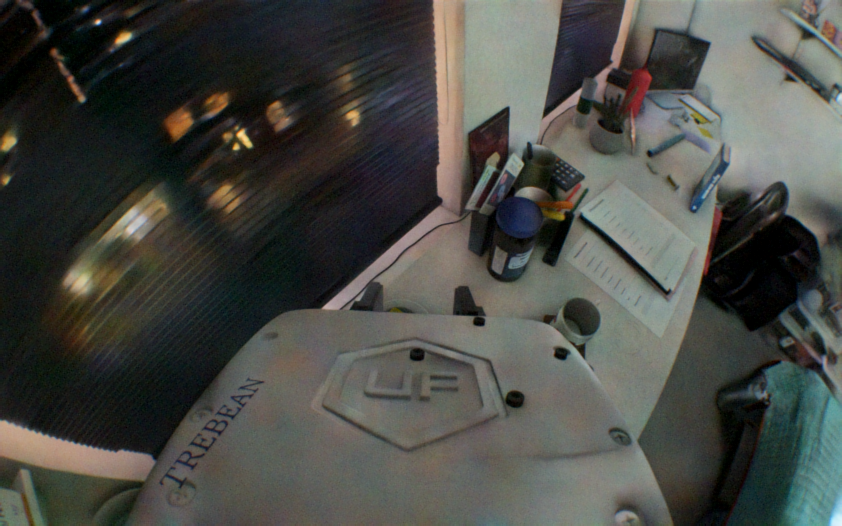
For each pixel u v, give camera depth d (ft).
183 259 1.073
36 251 0.536
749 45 2.245
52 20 0.273
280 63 0.936
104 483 0.976
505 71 1.782
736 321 4.172
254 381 0.202
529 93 2.204
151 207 0.862
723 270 4.390
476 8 1.252
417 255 2.355
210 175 0.987
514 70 1.850
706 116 3.313
